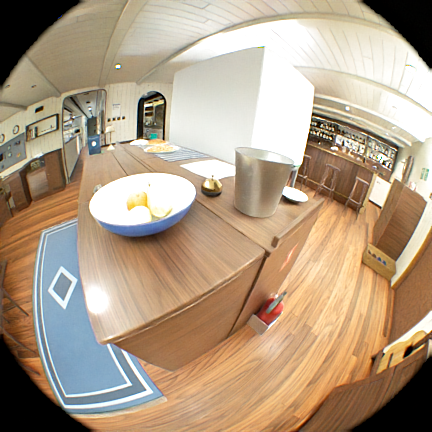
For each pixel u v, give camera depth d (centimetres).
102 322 18.4
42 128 151.0
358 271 140.9
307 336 86.2
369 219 265.2
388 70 37.7
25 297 50.4
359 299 107.6
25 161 144.5
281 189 48.3
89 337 62.0
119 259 31.5
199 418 33.9
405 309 58.1
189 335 36.4
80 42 38.9
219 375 63.9
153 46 106.0
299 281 134.0
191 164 94.8
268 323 79.9
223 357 75.6
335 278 135.1
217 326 49.2
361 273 137.7
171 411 35.6
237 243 41.5
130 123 309.6
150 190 38.6
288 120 118.4
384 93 73.6
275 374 63.1
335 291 120.9
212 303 33.9
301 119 131.4
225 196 63.3
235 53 82.6
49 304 64.1
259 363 71.6
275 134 115.6
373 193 348.8
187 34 88.8
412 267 82.1
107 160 99.2
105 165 88.6
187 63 180.8
